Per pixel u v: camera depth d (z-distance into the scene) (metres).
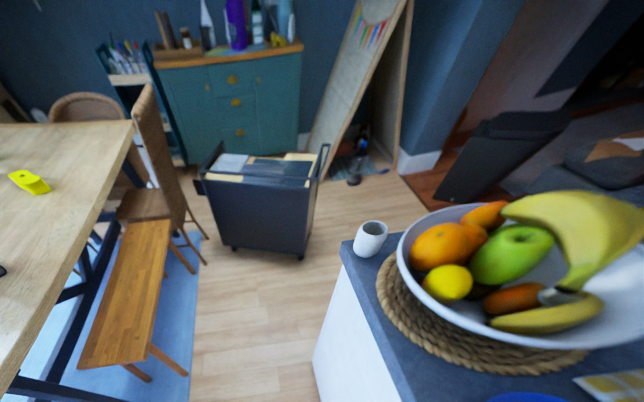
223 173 1.288
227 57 1.917
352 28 2.020
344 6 2.041
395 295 0.400
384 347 0.373
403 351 0.351
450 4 1.759
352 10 2.064
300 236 1.535
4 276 0.777
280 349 1.390
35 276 0.771
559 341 0.263
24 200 1.029
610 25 2.238
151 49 2.092
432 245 0.309
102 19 1.969
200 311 1.595
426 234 0.319
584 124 2.443
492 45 1.717
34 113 2.233
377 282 0.419
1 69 2.158
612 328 0.270
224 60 1.927
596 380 0.303
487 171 1.766
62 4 1.918
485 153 1.701
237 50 1.936
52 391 0.786
